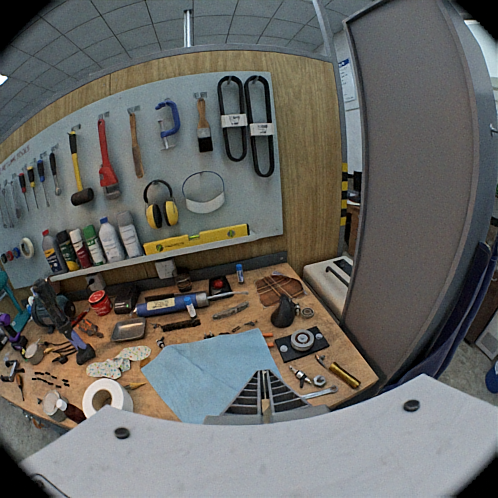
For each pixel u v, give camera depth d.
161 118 0.581
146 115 0.558
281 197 0.866
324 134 0.780
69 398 0.297
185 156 0.674
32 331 0.503
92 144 0.531
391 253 0.393
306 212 0.929
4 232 0.458
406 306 0.354
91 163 0.562
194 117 0.615
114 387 0.350
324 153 0.821
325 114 0.737
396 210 0.354
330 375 0.428
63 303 0.589
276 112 0.695
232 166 0.737
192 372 0.468
